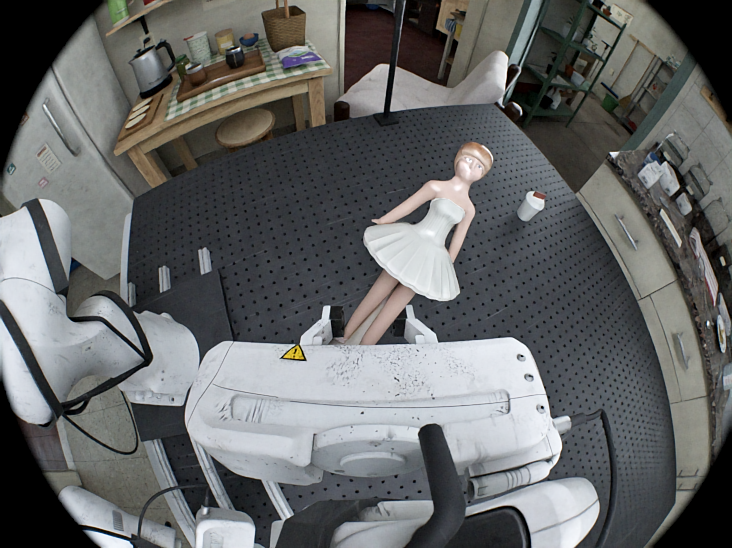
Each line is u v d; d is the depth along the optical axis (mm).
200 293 478
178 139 1181
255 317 497
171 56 715
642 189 541
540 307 550
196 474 358
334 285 536
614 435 427
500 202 658
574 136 2103
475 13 1194
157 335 334
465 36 1410
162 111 689
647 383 480
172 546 135
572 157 1924
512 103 955
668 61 1195
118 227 906
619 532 287
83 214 708
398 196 634
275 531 65
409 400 127
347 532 57
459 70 1672
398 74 1504
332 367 141
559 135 2047
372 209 613
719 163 355
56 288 139
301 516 65
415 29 2912
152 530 138
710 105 265
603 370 496
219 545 175
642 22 1173
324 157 670
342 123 734
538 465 99
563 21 1190
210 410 108
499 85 930
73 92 347
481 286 558
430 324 519
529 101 1826
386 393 129
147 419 364
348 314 515
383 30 2773
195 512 320
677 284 477
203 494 342
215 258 538
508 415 115
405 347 155
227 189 613
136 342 275
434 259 150
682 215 553
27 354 79
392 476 402
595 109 2628
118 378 216
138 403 372
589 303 564
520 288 564
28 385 72
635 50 1695
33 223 111
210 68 795
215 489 341
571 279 586
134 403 370
